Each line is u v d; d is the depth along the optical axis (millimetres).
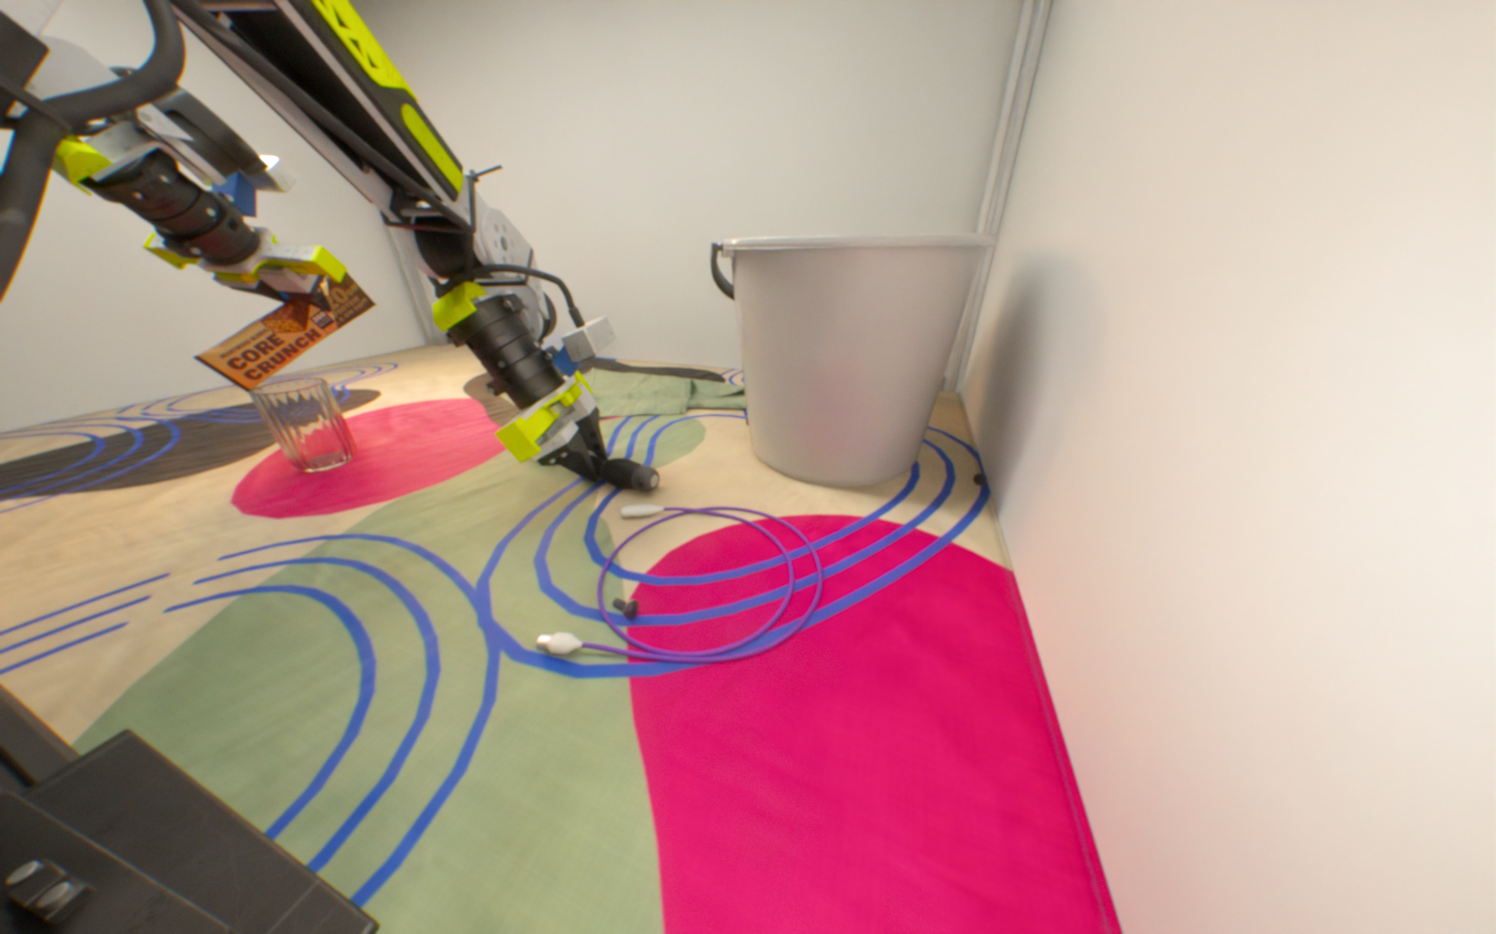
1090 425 247
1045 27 521
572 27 732
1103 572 210
